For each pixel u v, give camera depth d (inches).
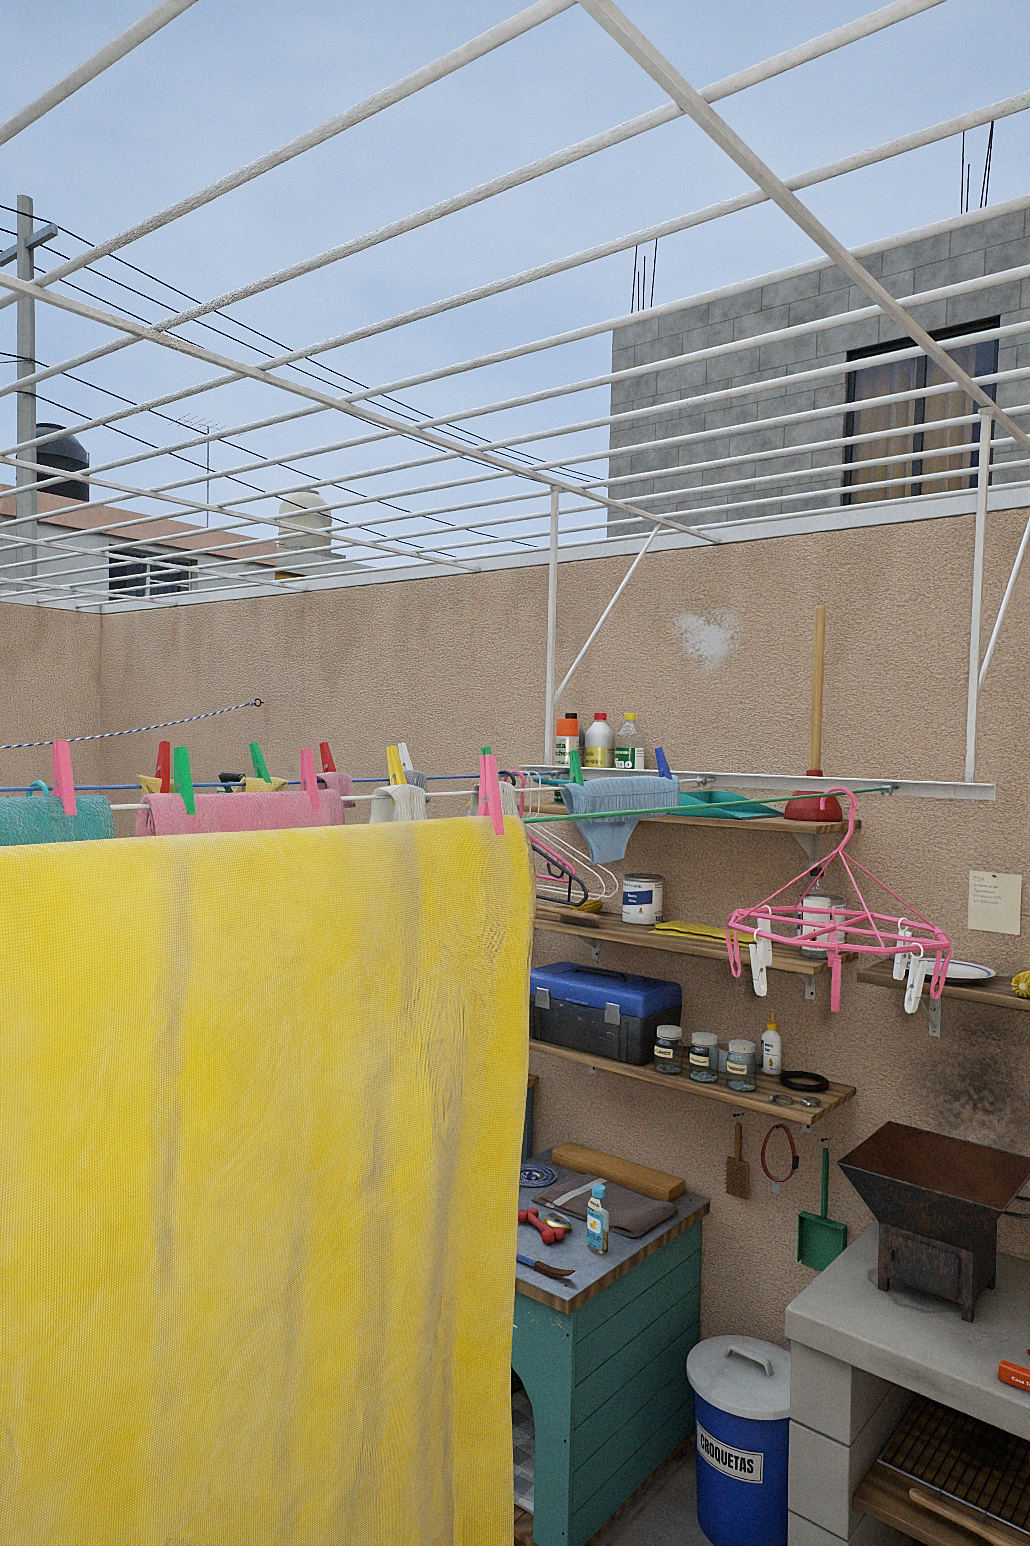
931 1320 77.69
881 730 94.71
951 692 90.84
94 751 181.23
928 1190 76.74
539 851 73.42
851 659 96.42
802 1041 99.84
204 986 24.78
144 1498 24.27
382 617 136.38
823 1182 97.12
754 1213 103.26
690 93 33.60
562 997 106.21
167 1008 24.07
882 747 94.67
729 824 92.84
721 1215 105.58
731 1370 95.60
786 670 100.49
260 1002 26.19
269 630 151.54
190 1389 24.95
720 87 34.05
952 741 90.82
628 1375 95.76
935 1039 92.01
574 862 116.84
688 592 107.25
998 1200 83.26
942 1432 85.07
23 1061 21.52
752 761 102.84
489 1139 33.86
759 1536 92.49
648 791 65.96
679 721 108.05
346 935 28.28
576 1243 96.06
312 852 27.63
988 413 62.33
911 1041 93.33
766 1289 102.57
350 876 28.46
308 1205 27.90
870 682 95.32
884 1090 94.92
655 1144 110.44
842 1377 77.31
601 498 87.90
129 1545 24.05
